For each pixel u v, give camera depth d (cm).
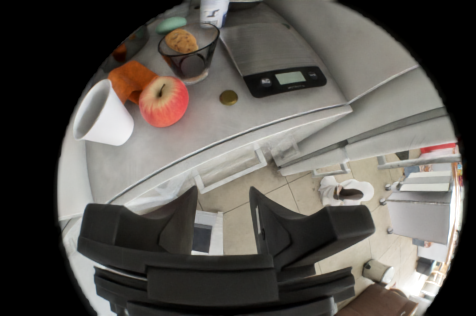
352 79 25.5
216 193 108.2
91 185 19.4
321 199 123.2
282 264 8.1
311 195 122.7
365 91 24.4
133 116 21.4
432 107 13.6
